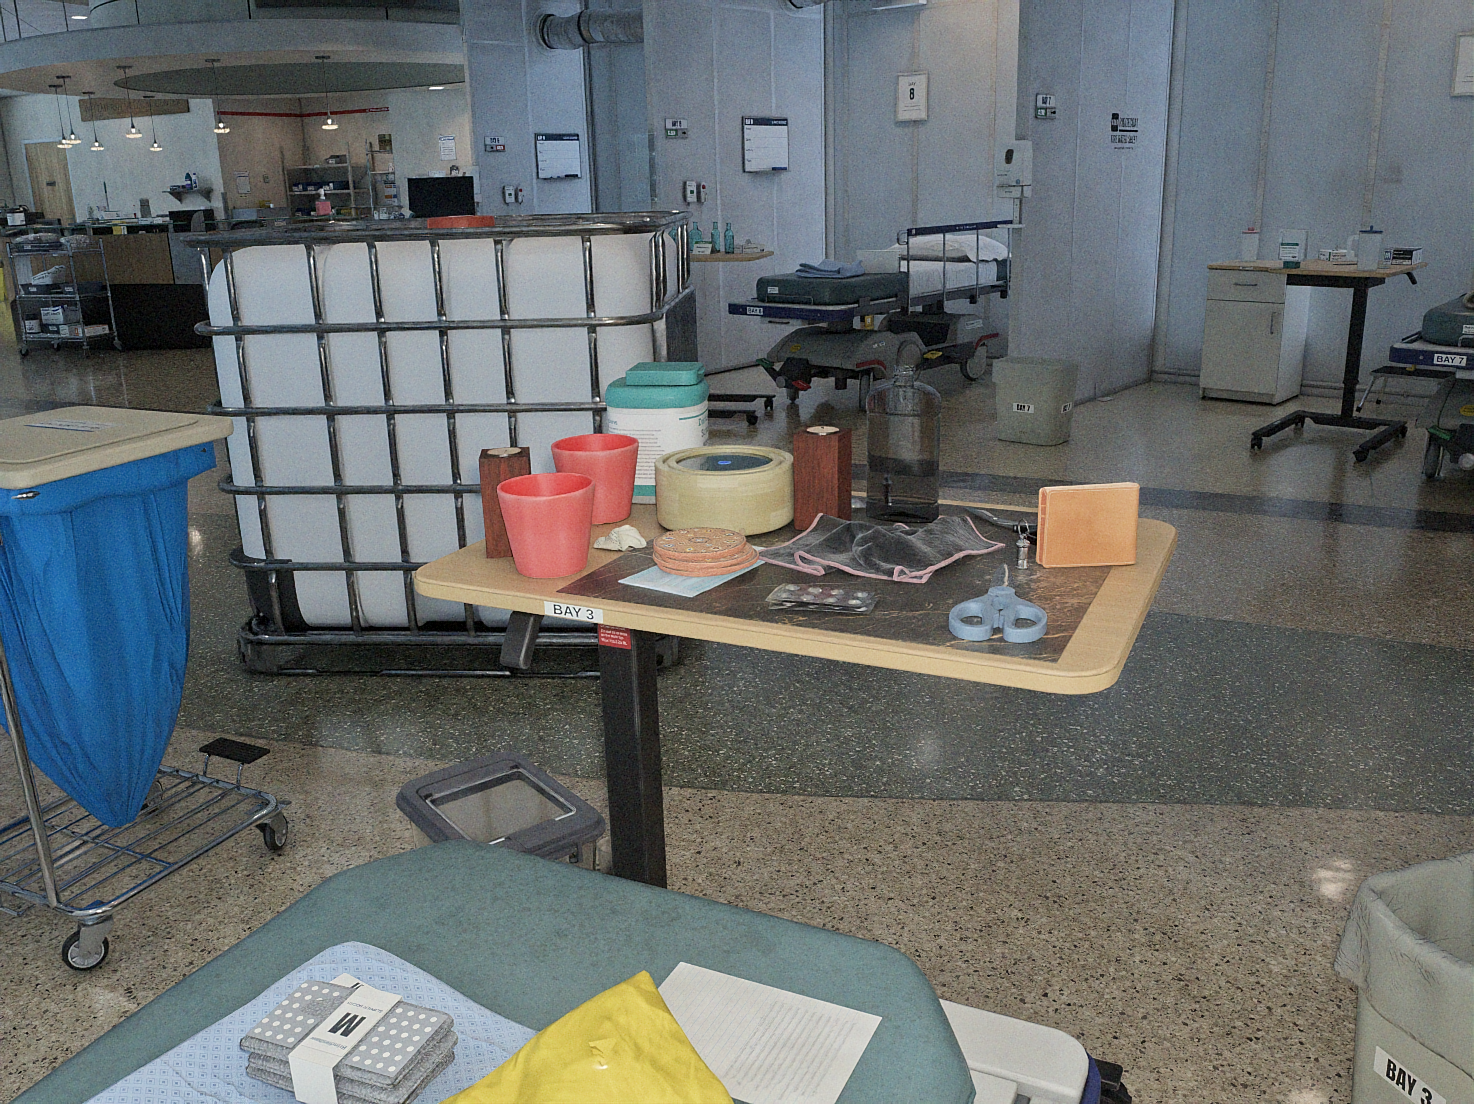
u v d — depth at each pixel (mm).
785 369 6883
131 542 2102
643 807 1584
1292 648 3358
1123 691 3117
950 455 5743
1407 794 2561
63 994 2032
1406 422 5867
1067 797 2601
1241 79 6830
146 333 10501
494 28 9397
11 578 1989
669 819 2560
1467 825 2432
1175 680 3174
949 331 7501
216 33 9363
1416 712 2943
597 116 10176
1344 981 1979
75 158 17327
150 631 2170
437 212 9143
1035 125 5980
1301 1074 1778
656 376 1570
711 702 3124
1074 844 2418
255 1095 851
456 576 1331
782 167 8351
